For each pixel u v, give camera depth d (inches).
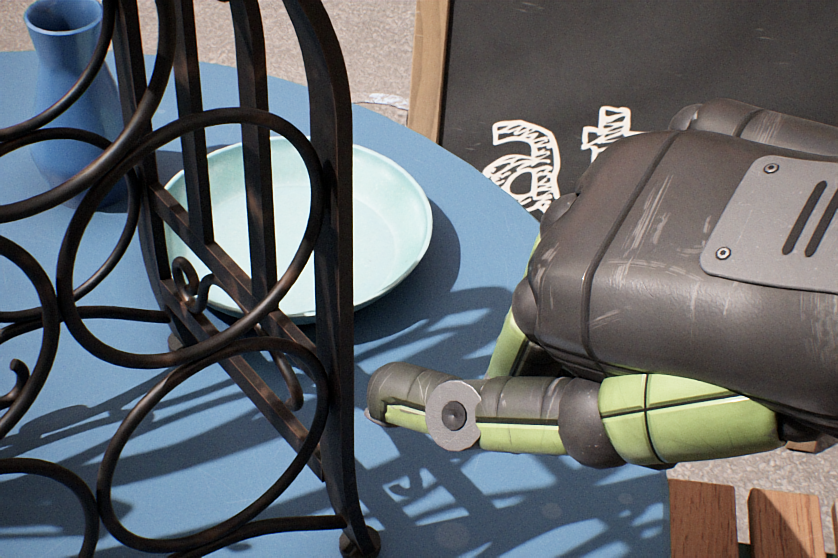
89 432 25.54
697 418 11.49
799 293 10.78
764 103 56.45
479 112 58.92
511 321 12.73
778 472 62.50
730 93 56.52
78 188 15.66
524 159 59.51
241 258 28.98
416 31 57.55
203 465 25.03
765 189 11.57
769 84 56.06
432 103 58.87
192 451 25.27
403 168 31.72
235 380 24.11
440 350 27.38
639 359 11.65
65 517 24.07
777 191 11.50
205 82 34.08
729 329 11.10
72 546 23.62
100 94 28.79
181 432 25.60
